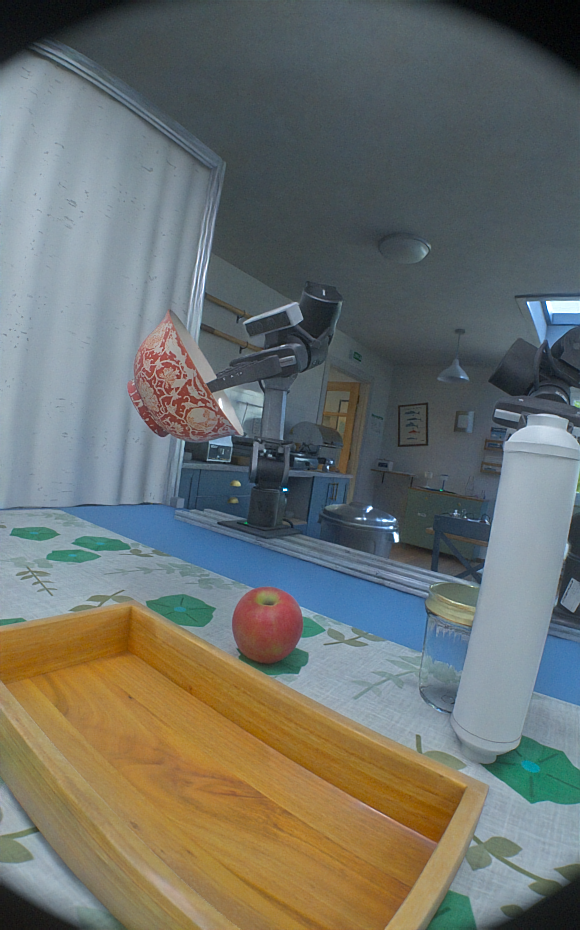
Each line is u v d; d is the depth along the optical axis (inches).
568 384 24.40
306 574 28.75
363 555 33.71
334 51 50.87
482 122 59.24
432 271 116.46
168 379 15.55
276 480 36.53
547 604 10.82
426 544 208.54
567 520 10.75
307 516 145.01
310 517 145.70
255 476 36.34
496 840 8.68
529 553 10.76
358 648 18.53
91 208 35.94
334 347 187.58
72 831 6.38
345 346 194.81
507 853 8.26
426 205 85.47
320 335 24.13
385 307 151.37
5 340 32.57
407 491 231.51
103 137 35.36
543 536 10.65
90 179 35.37
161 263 43.19
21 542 25.82
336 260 119.58
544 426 11.04
